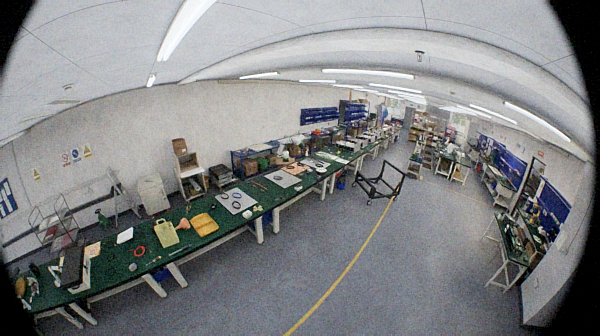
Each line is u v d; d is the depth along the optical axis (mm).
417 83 2097
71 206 1662
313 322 1551
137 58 790
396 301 1654
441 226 2866
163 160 3432
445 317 1152
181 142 3146
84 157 1884
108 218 2499
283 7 518
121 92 2244
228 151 4756
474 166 6247
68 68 309
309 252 2619
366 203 3850
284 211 3591
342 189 4417
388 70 1669
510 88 488
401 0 322
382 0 361
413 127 9794
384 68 1604
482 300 1041
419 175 5222
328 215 3487
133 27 377
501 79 477
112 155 2435
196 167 3569
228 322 1471
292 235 2970
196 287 1841
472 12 185
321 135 7152
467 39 342
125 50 565
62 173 1439
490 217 2703
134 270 1124
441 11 279
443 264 1998
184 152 3255
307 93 6447
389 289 1856
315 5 490
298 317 1620
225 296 1807
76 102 1213
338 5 467
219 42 937
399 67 1371
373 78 2717
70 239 1204
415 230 2894
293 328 1480
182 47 878
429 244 2489
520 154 2380
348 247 2689
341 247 2698
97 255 1068
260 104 5065
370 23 578
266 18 627
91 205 2115
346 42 780
